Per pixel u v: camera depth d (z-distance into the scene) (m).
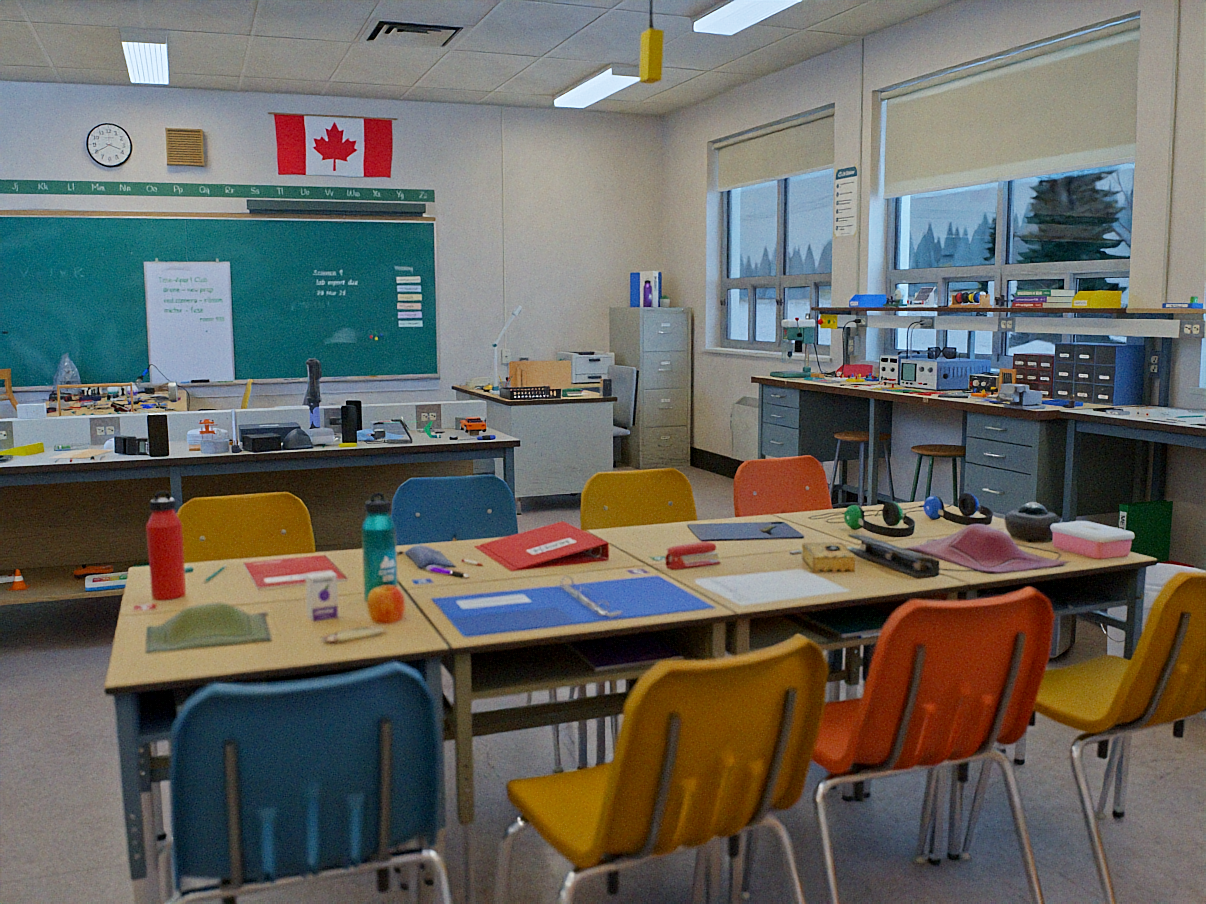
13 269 7.500
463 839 2.075
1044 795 2.886
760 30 6.294
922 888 2.428
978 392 5.193
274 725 1.526
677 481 3.498
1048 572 2.515
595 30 6.284
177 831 1.544
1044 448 4.424
